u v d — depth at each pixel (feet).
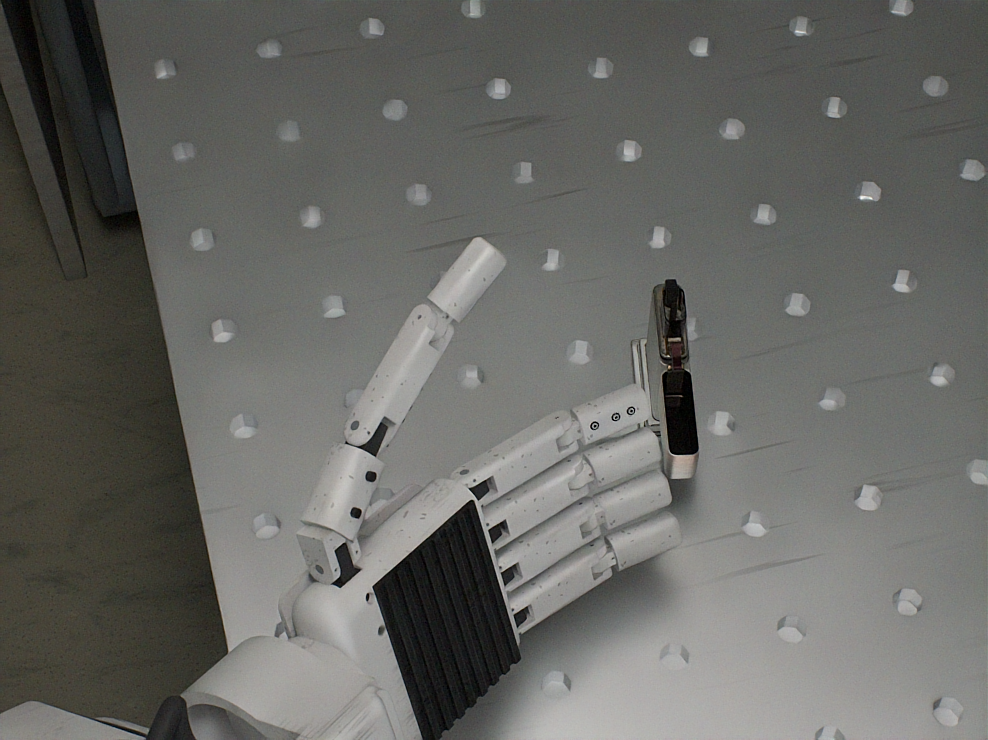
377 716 2.397
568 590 2.866
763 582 3.118
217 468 3.204
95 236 6.543
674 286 3.061
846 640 3.075
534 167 3.468
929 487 3.192
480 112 3.517
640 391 2.820
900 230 3.409
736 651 3.067
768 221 3.464
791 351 3.303
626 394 2.819
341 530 2.544
